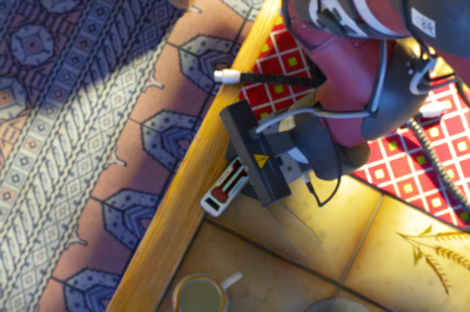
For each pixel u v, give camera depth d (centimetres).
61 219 190.0
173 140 193.3
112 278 188.6
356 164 120.1
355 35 93.5
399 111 112.8
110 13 196.9
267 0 140.4
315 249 135.0
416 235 135.8
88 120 193.3
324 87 118.3
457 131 137.9
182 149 193.1
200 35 196.9
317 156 121.2
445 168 137.0
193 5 197.8
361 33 90.4
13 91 193.6
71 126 193.0
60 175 191.4
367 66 111.1
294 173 125.3
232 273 134.0
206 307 129.9
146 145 193.0
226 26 197.4
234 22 197.6
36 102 193.4
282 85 138.0
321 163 121.2
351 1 86.5
